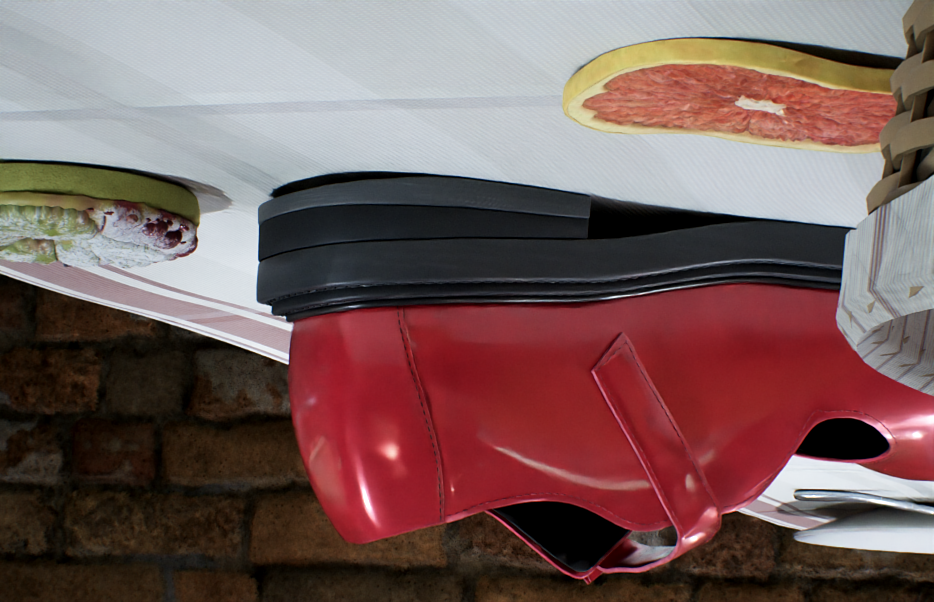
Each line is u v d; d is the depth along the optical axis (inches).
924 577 109.92
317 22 20.99
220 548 120.44
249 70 22.80
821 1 19.66
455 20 20.73
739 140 23.55
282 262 27.64
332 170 27.20
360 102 23.88
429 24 20.89
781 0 19.68
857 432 33.08
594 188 27.53
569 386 28.01
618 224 29.63
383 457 27.19
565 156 25.92
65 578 122.72
